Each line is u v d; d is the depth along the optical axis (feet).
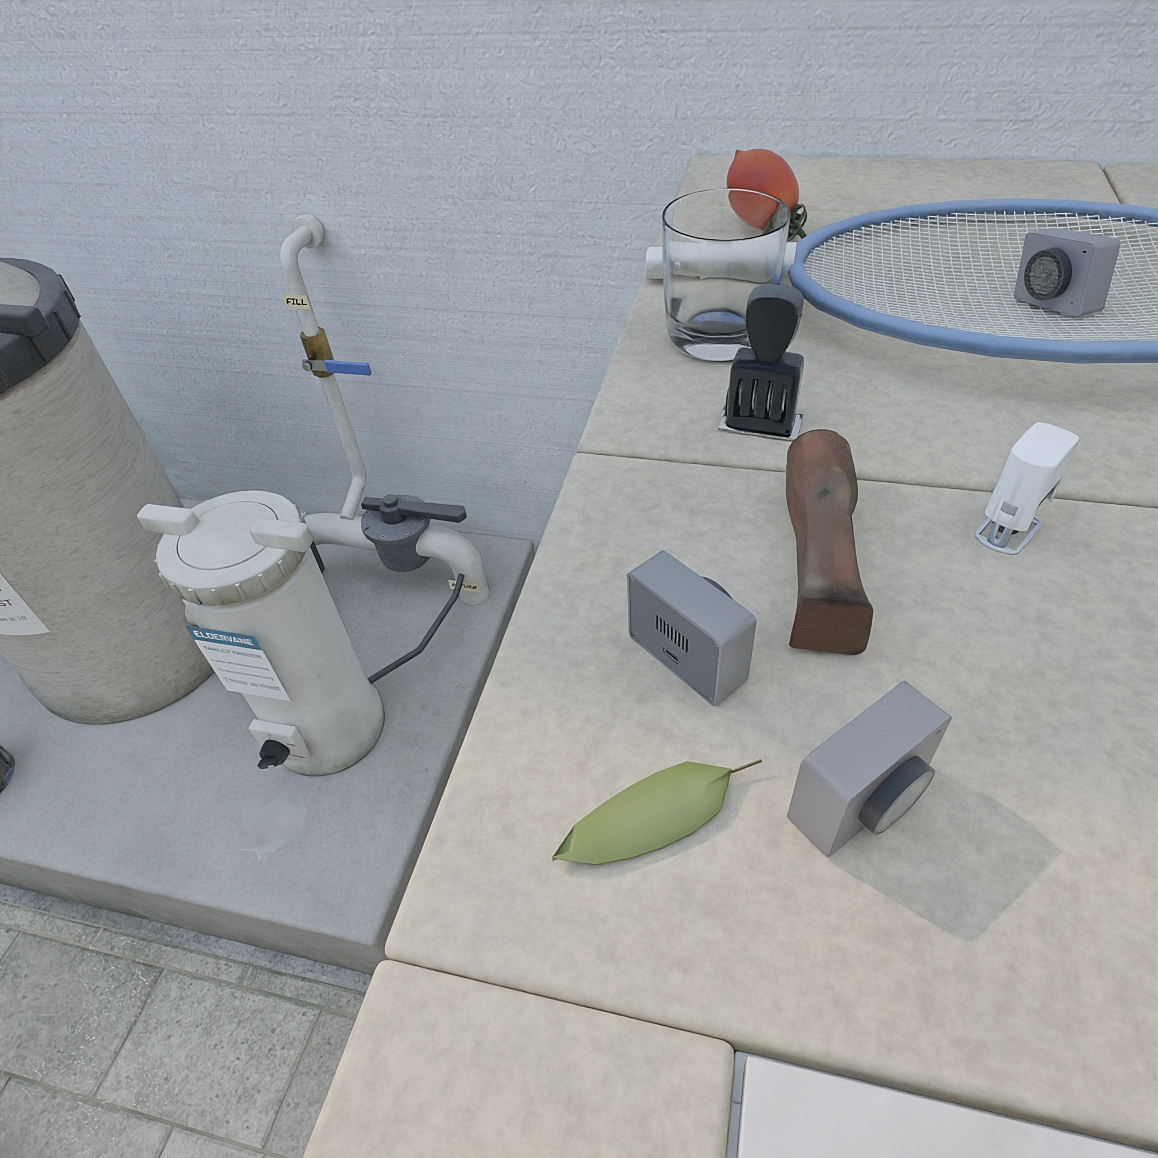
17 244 3.831
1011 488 1.317
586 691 1.251
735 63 2.616
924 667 1.243
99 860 3.290
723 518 1.507
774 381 1.574
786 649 1.284
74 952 3.492
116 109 3.225
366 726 3.489
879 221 2.252
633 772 1.148
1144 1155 0.813
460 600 4.174
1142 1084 0.853
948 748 1.143
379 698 3.644
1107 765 1.110
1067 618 1.292
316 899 3.120
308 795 3.438
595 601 1.381
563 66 2.739
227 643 2.854
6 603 3.157
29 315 2.637
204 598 2.662
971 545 1.418
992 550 1.406
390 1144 0.858
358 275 3.518
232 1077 3.119
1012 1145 0.825
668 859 1.056
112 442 3.150
